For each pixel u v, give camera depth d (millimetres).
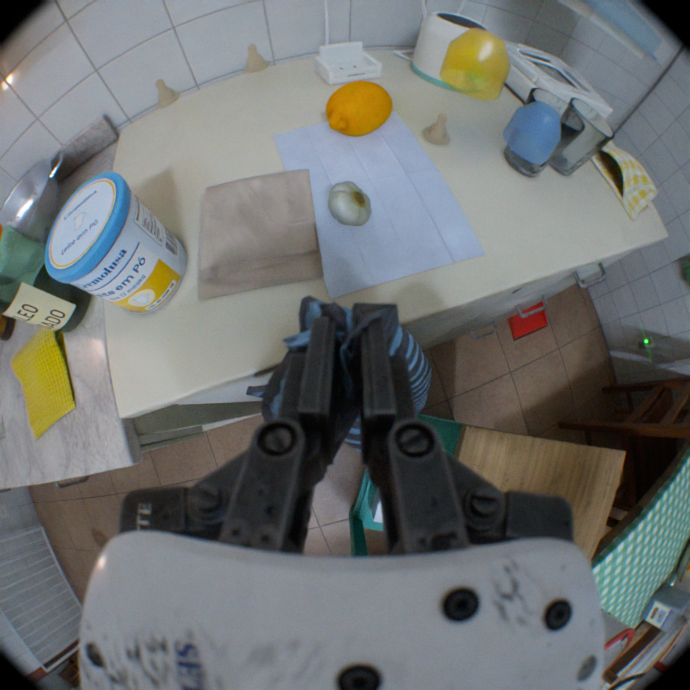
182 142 324
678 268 607
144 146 327
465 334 1109
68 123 255
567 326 1208
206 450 1119
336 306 98
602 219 310
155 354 275
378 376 74
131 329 279
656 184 559
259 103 335
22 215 296
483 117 335
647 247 752
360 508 949
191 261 291
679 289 631
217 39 269
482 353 1186
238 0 200
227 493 58
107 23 117
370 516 943
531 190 312
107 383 289
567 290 1239
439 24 231
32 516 945
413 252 292
